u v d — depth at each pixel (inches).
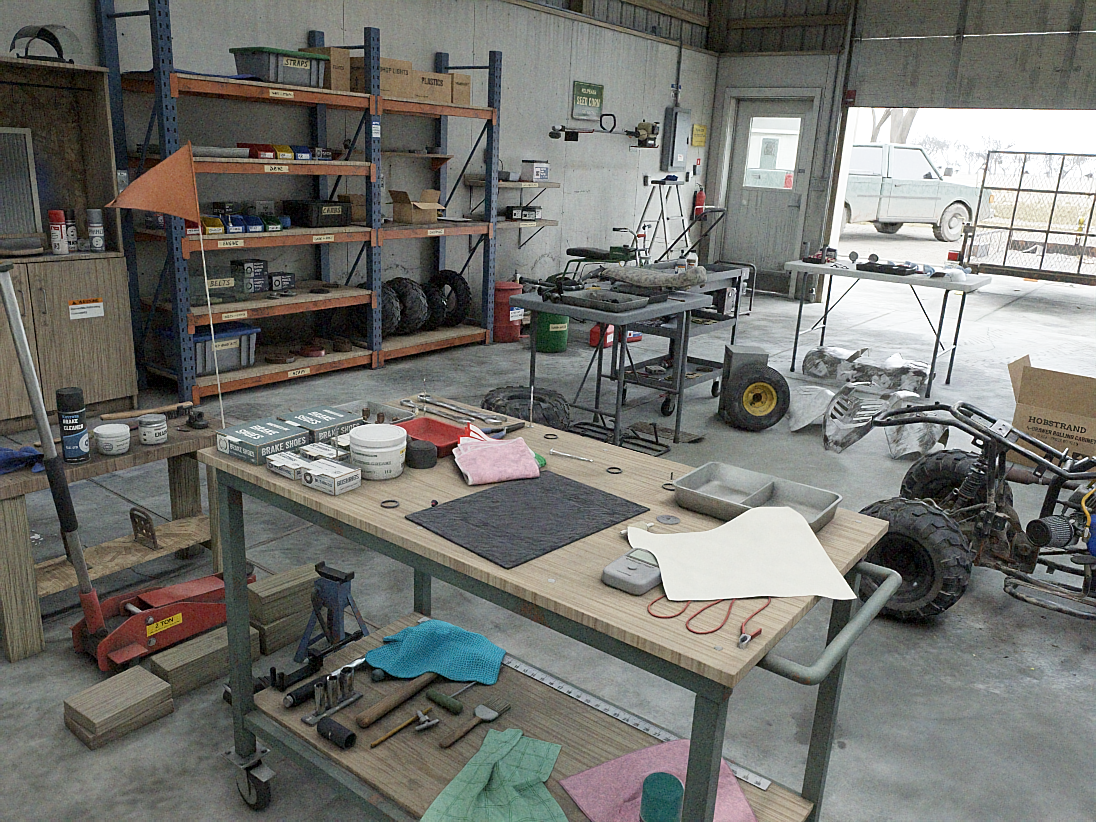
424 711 70.39
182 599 94.45
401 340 228.09
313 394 192.28
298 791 74.87
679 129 343.56
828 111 342.81
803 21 347.35
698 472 60.86
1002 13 297.63
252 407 180.71
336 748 66.02
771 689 92.94
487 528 53.02
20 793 73.00
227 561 66.40
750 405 181.31
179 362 175.02
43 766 76.23
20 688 86.62
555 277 302.43
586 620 44.21
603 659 96.88
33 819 70.34
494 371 220.50
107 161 161.92
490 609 106.17
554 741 68.09
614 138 317.58
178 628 93.86
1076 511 106.65
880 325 314.83
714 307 317.76
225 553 66.34
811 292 352.89
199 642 89.82
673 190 359.53
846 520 57.44
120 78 171.77
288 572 97.96
